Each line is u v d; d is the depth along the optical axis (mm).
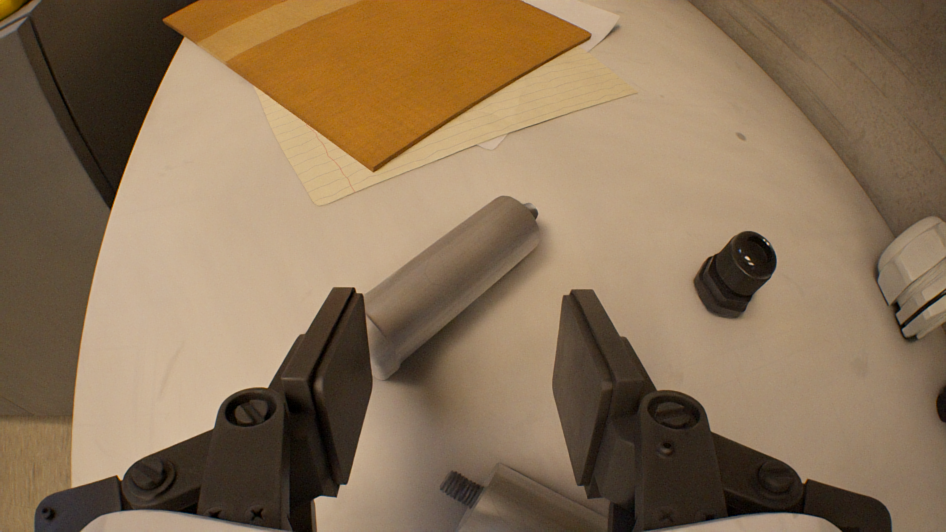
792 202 234
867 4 215
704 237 205
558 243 190
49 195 250
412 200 194
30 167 222
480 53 264
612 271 186
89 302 144
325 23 271
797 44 300
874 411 158
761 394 159
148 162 190
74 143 232
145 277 155
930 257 160
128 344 138
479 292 155
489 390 151
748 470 60
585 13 322
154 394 130
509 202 166
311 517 70
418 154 210
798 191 242
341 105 221
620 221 203
